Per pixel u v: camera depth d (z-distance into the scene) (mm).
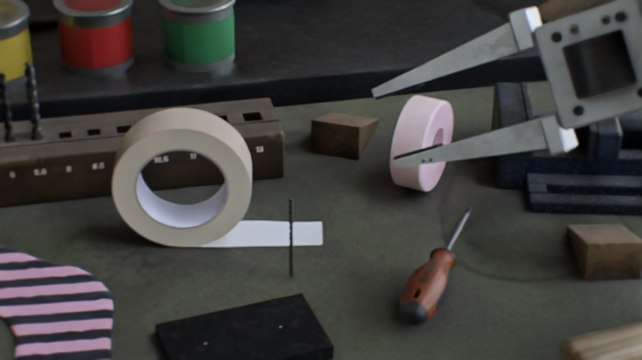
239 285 912
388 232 969
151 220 937
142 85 1165
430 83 1216
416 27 1273
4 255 936
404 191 1018
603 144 997
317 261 937
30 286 905
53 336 858
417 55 1221
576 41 770
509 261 939
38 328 865
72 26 1158
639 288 913
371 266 933
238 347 838
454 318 882
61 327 866
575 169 1019
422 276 877
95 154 988
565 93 778
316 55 1219
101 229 970
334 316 883
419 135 975
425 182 997
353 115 1108
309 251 948
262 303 878
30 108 988
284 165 1050
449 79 1218
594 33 764
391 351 852
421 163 848
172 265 932
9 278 912
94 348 848
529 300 900
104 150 989
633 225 980
